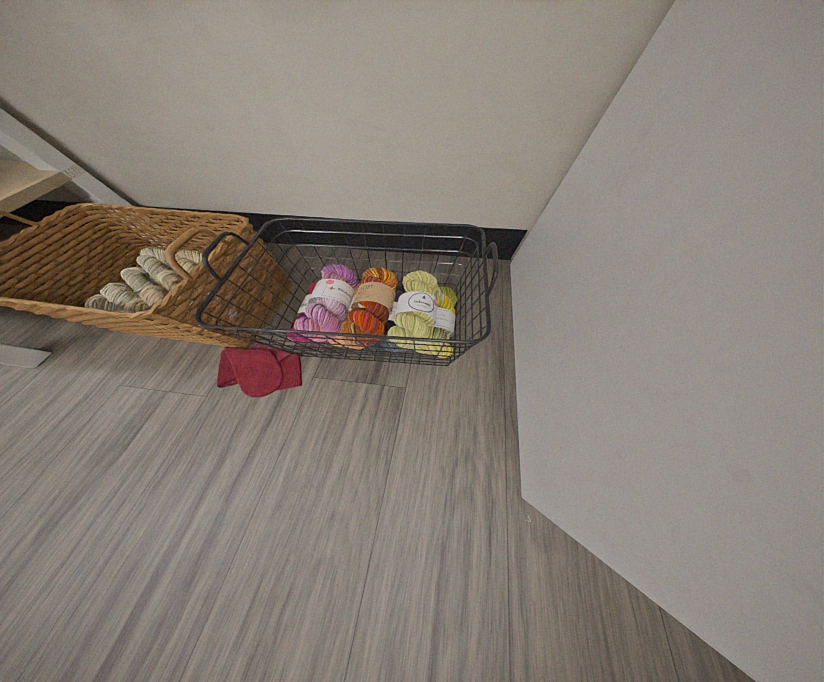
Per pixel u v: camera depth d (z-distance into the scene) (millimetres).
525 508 321
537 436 315
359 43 272
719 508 124
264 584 285
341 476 344
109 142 423
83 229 423
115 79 333
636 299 198
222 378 414
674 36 206
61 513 325
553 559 294
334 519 317
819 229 107
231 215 382
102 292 397
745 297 128
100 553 302
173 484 341
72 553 302
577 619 267
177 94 341
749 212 133
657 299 179
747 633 107
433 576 287
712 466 129
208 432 379
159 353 458
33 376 435
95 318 340
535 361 359
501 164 380
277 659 254
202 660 254
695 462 137
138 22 277
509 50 264
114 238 461
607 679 244
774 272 119
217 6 258
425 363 440
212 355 455
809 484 98
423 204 470
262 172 444
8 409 403
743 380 123
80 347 468
